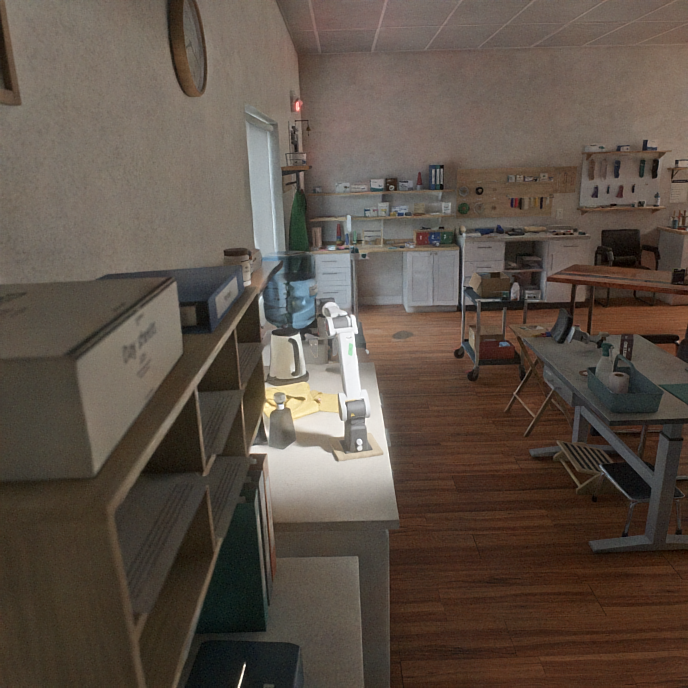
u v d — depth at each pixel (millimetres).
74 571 424
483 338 5083
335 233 7361
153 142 1460
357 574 1302
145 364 582
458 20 5323
